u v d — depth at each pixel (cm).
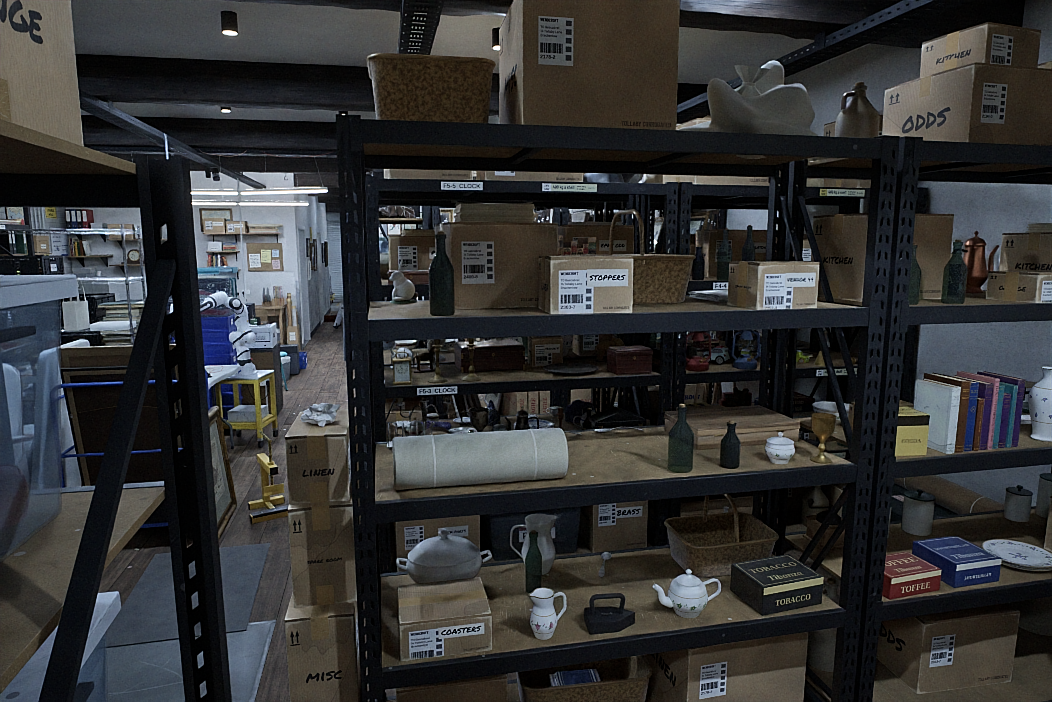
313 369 991.2
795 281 204.2
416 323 178.6
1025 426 259.8
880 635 277.2
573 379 354.2
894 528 287.5
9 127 58.5
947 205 374.8
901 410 227.9
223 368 587.3
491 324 182.8
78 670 58.8
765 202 424.2
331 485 195.7
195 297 94.8
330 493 196.1
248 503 465.1
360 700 206.8
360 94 485.5
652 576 246.9
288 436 191.7
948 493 348.6
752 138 190.6
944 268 240.9
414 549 235.2
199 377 95.4
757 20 302.9
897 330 210.2
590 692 233.7
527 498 192.7
